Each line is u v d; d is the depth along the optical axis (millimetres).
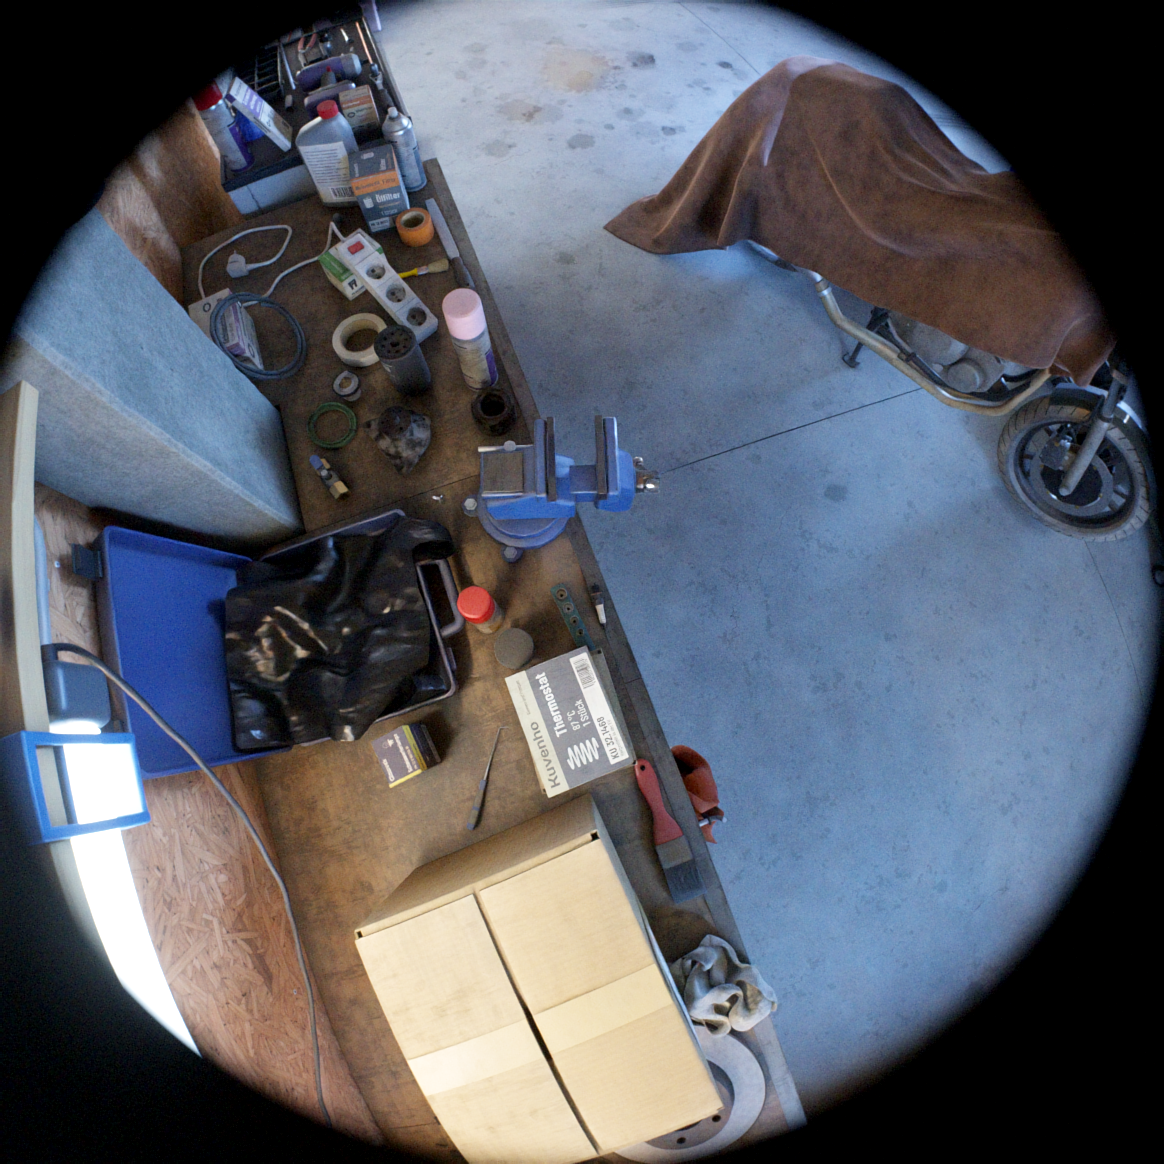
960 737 1648
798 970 1482
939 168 1231
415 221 1089
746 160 1627
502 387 994
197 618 739
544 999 519
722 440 1927
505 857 611
